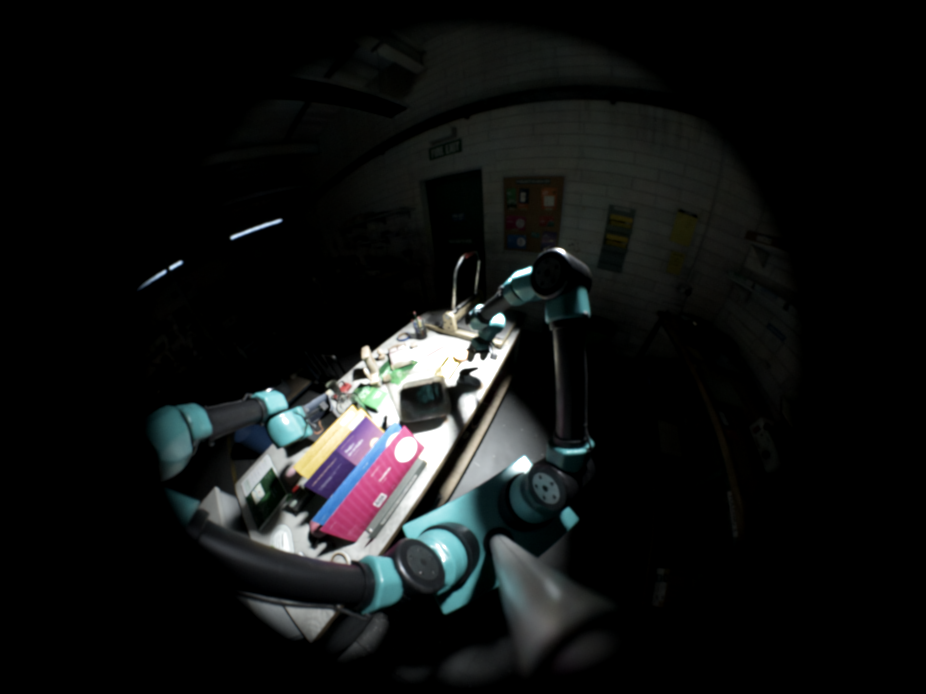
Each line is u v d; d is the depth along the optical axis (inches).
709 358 30.55
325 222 115.20
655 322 57.80
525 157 46.54
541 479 13.67
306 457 16.41
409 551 9.41
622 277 56.62
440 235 90.19
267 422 11.00
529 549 13.89
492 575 12.10
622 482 39.30
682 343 36.43
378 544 14.87
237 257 111.34
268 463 20.11
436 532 13.86
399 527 17.23
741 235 21.32
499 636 15.38
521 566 3.83
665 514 23.94
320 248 141.80
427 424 28.64
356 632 11.70
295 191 75.12
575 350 12.92
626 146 29.19
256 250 128.84
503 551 6.82
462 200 72.96
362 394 32.37
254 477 17.50
